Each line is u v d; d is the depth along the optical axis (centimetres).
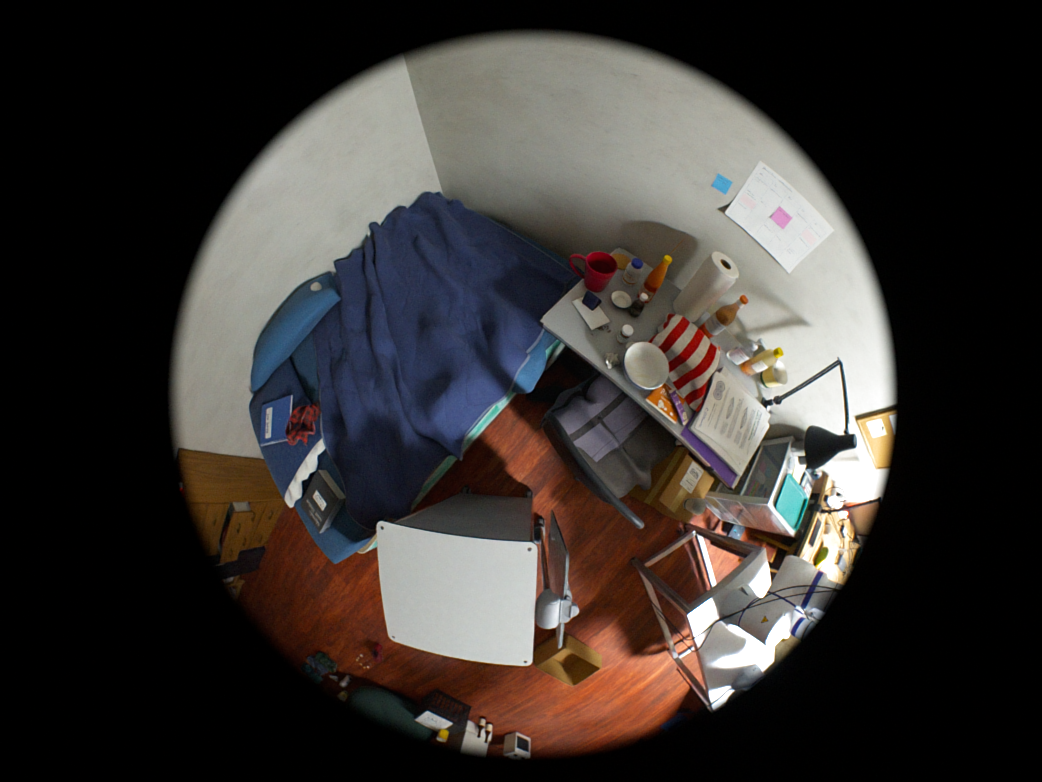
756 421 63.7
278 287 83.5
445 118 69.9
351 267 106.2
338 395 80.8
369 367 87.6
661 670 94.6
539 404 151.2
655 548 126.3
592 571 123.9
